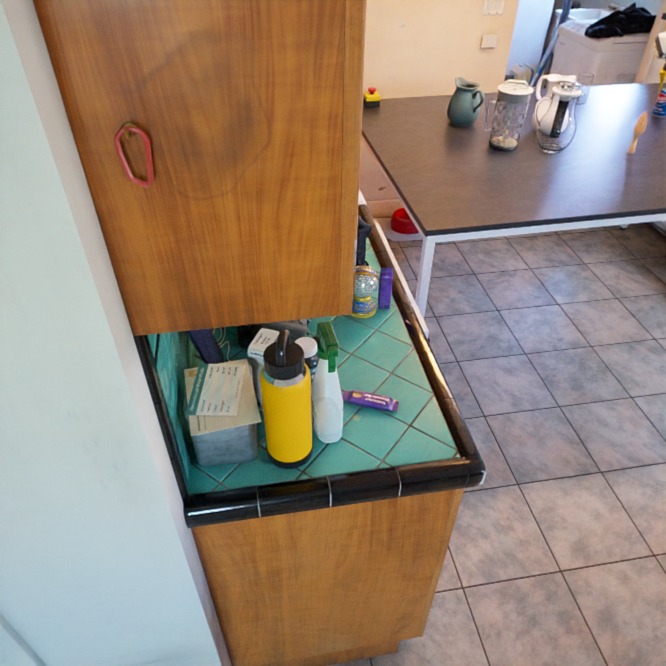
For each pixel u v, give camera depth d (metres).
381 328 1.396
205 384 1.017
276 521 1.091
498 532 1.964
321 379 1.038
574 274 3.203
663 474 2.155
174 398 0.972
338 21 0.538
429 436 1.136
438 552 1.289
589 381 2.541
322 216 0.672
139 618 1.087
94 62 0.526
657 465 2.187
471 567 1.865
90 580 0.968
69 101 0.544
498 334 2.790
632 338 2.773
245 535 1.105
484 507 2.040
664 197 1.979
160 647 1.187
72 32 0.508
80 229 0.559
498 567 1.866
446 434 1.138
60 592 0.977
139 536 0.906
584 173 2.128
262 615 1.350
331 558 1.223
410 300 1.585
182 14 0.513
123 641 1.140
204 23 0.520
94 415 0.713
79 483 0.795
